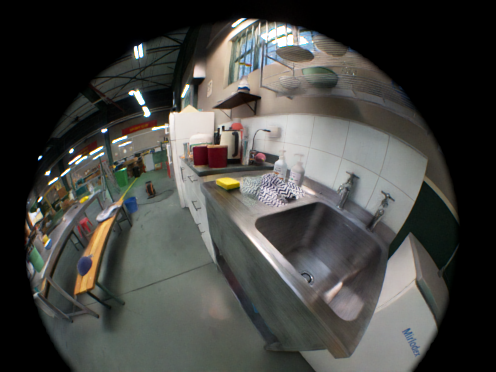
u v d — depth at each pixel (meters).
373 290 0.187
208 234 0.906
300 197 0.533
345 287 0.426
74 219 0.496
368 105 0.147
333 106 0.293
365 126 0.229
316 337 0.180
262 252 0.273
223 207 0.406
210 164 0.593
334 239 0.516
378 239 0.339
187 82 1.713
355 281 0.359
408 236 0.206
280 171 0.638
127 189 2.921
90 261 0.505
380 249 0.302
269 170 0.757
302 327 0.217
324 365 0.371
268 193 0.499
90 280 0.427
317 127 0.433
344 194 0.435
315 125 0.435
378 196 0.325
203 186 0.553
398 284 0.151
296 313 0.226
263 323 0.642
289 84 0.278
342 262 0.497
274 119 0.623
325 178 0.539
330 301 0.437
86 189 4.028
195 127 1.205
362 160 0.329
